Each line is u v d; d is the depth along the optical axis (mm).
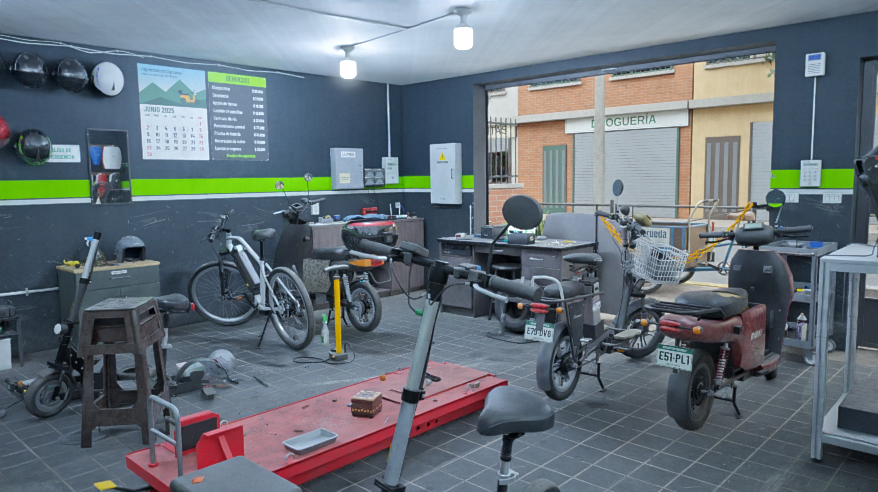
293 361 4640
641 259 4429
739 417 3447
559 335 3587
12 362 4726
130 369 4401
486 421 1875
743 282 3844
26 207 4898
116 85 5127
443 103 7193
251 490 1940
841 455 2980
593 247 5635
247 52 5539
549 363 3485
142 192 5519
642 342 4592
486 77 6749
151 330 3350
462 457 3016
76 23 4452
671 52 5394
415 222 7350
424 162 7474
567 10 4285
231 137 6085
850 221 4618
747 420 3419
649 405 3662
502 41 5234
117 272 4993
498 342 5107
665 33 5022
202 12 4208
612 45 5456
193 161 5832
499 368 4411
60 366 3575
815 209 4763
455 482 2768
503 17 4449
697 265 7136
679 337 2981
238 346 5094
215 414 2760
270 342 5206
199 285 5945
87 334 3123
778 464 2897
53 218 5036
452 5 4122
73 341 4931
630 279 4357
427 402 3271
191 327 5781
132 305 3207
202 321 5988
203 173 5908
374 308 5226
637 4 4159
